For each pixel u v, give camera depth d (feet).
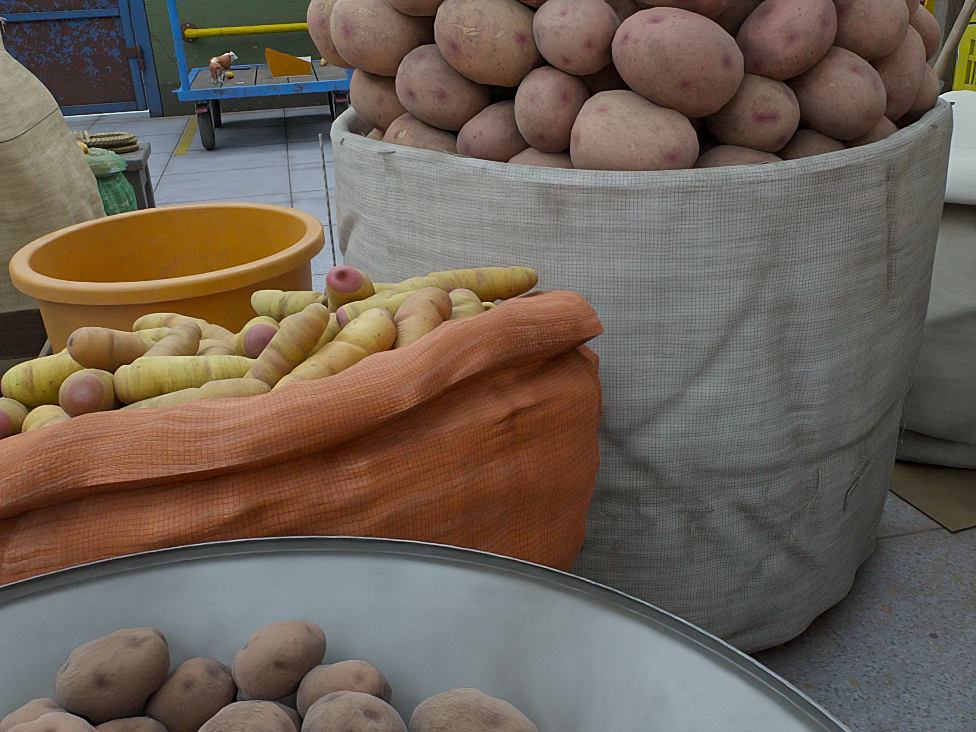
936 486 3.921
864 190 2.381
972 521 3.683
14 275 3.062
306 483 1.324
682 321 2.353
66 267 3.500
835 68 2.388
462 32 2.405
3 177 4.338
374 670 1.103
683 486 2.576
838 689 2.920
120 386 1.529
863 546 3.198
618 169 2.283
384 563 1.248
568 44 2.307
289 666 1.102
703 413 2.461
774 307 2.397
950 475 3.994
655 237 2.269
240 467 1.279
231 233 3.800
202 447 1.247
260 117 13.385
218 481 1.296
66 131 5.212
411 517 1.413
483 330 1.450
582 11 2.302
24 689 1.152
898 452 4.088
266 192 9.223
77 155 5.147
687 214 2.260
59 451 1.284
